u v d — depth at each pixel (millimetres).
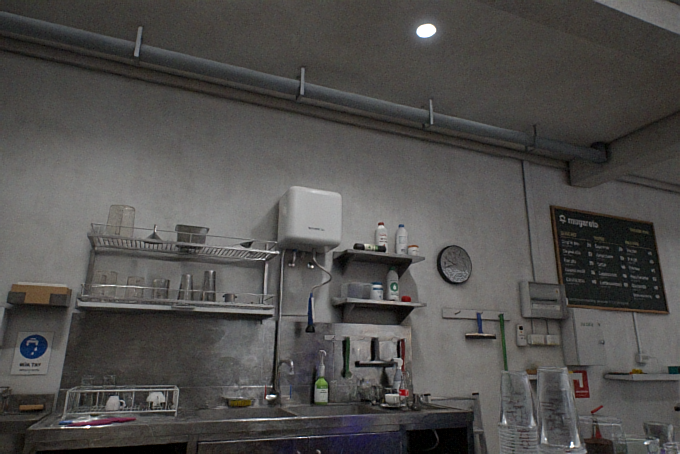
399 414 2257
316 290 2908
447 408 2543
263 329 2719
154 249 2568
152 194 2672
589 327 3523
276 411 2477
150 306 2276
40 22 2261
